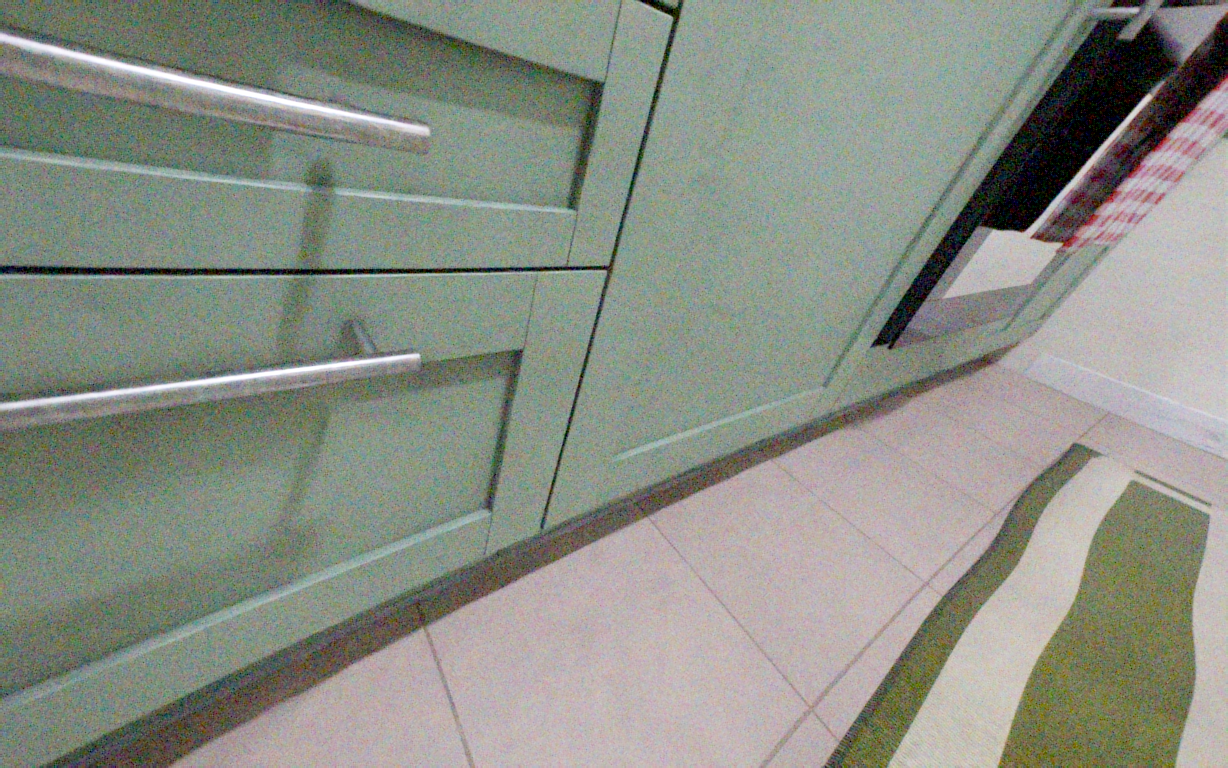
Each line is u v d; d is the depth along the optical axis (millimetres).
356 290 245
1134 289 1466
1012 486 1036
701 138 325
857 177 485
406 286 259
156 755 408
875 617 664
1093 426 1407
